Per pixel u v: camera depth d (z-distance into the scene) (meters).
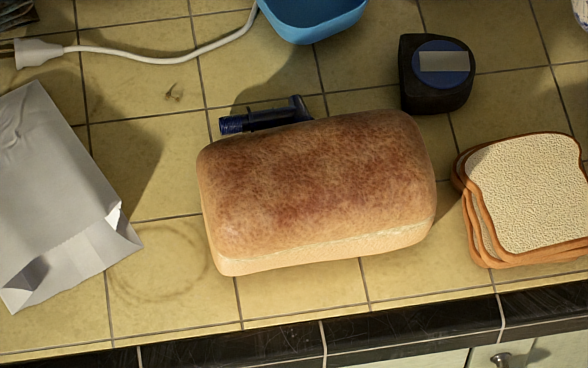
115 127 1.316
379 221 1.171
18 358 1.195
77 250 1.249
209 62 1.356
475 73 1.355
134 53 1.354
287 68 1.354
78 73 1.347
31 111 1.298
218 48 1.365
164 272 1.240
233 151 1.175
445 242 1.260
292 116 1.301
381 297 1.231
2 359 1.194
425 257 1.252
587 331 1.372
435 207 1.189
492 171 1.253
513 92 1.344
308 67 1.355
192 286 1.233
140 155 1.301
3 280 1.195
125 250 1.250
